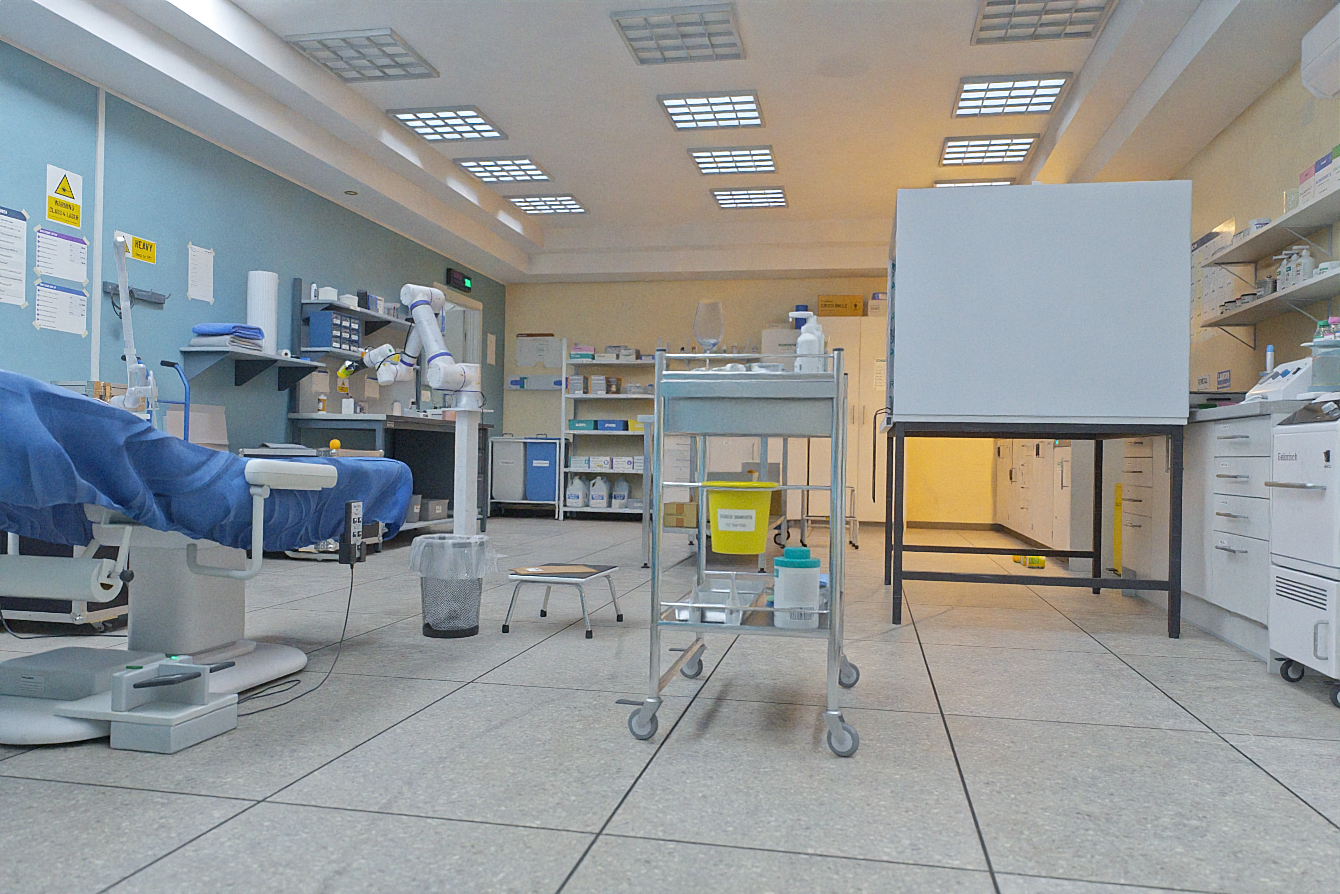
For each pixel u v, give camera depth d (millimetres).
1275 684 3015
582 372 10261
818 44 5210
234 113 5280
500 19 4981
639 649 3372
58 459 1978
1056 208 3861
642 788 1967
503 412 10426
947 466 9534
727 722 2467
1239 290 4977
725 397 2359
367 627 3692
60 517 2798
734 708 2605
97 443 2107
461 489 6168
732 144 6905
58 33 4294
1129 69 4964
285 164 6211
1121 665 3256
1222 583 3601
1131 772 2128
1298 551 2915
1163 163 5850
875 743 2309
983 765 2157
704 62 5476
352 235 7303
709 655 3293
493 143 6984
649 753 2198
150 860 1581
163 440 2264
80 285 4780
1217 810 1903
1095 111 5566
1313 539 2819
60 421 2032
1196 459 3905
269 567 5490
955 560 6589
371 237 7584
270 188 6289
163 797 1866
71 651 2525
